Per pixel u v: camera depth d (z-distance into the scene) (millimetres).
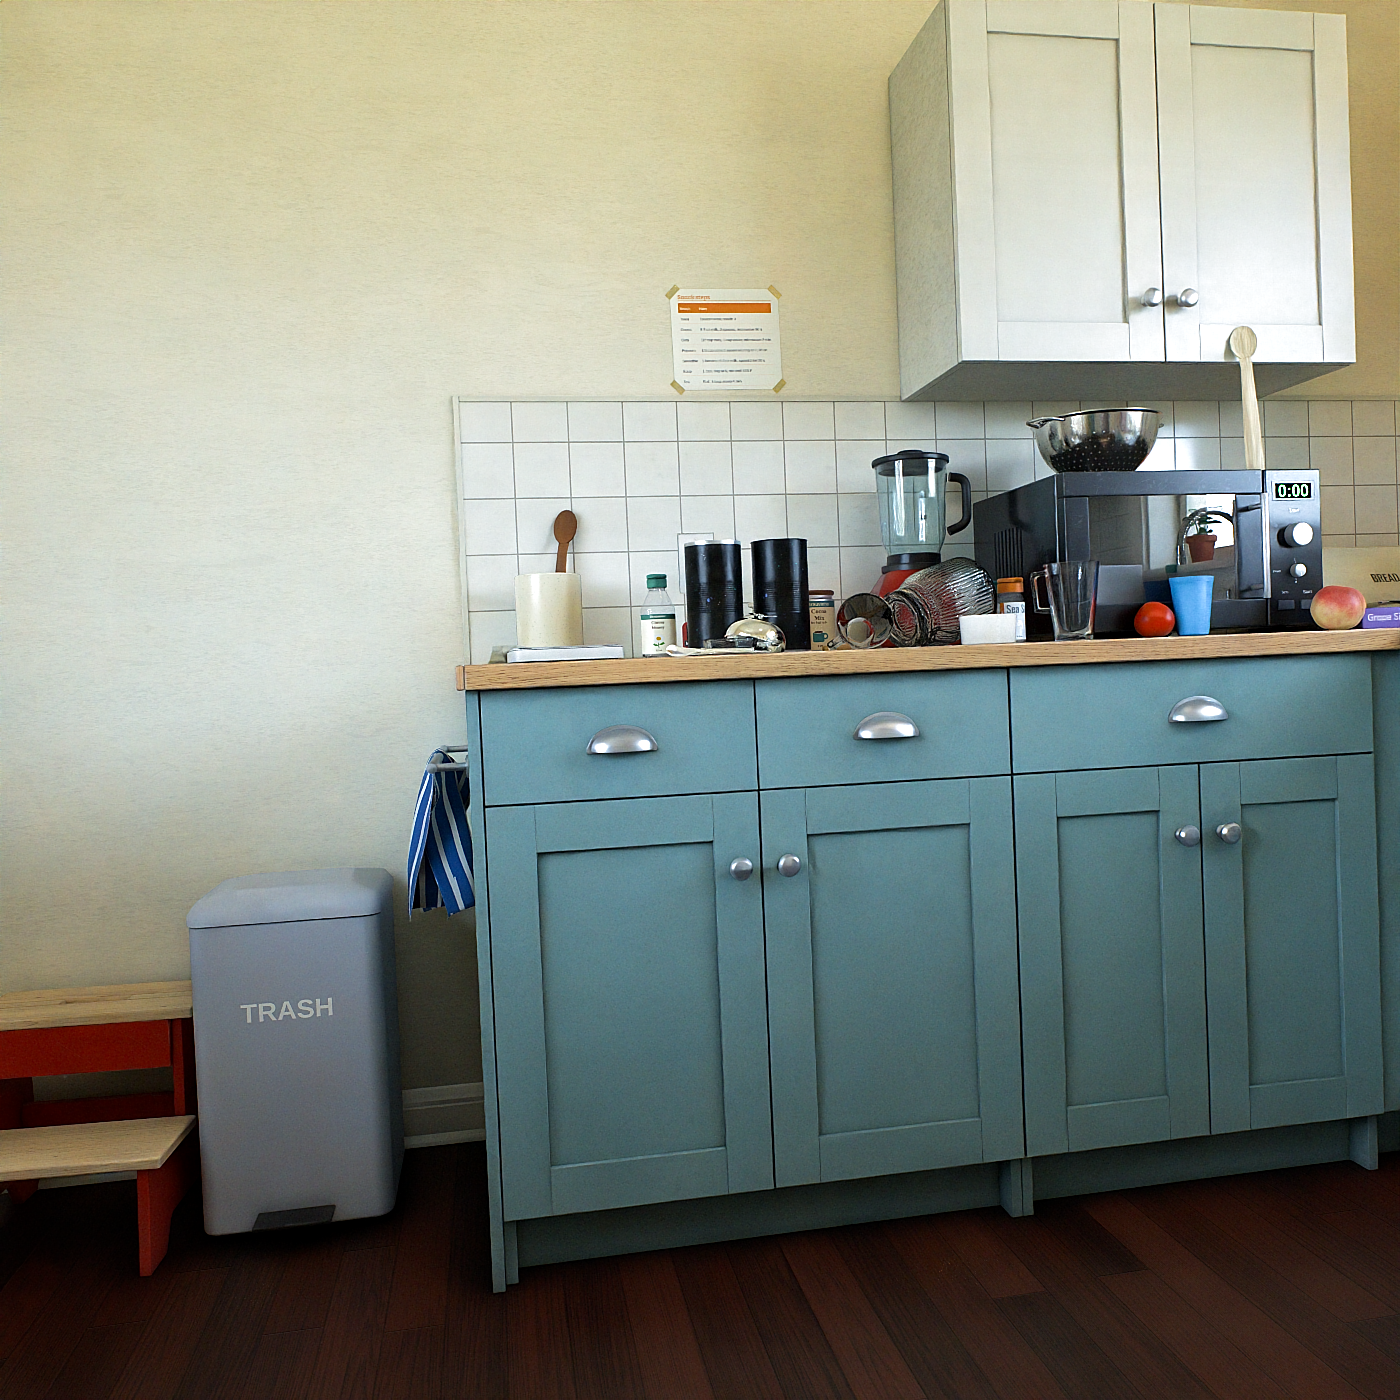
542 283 2286
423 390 2249
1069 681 1848
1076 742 1852
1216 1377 1437
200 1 2168
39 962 2142
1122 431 2308
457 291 2257
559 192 2289
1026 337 2125
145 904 2173
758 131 2358
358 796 2238
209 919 1874
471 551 2265
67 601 2142
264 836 2209
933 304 2220
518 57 2272
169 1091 2116
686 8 2328
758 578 2060
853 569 2402
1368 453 2609
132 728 2165
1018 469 2463
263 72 2189
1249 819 1916
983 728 1824
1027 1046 1844
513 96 2271
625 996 1738
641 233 2319
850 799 1787
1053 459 2207
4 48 2110
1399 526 2626
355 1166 1922
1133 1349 1501
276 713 2210
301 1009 1903
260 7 2187
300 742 2218
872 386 2408
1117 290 2164
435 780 1941
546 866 1715
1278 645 1890
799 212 2375
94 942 2159
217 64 2175
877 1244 1798
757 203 2359
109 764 2159
